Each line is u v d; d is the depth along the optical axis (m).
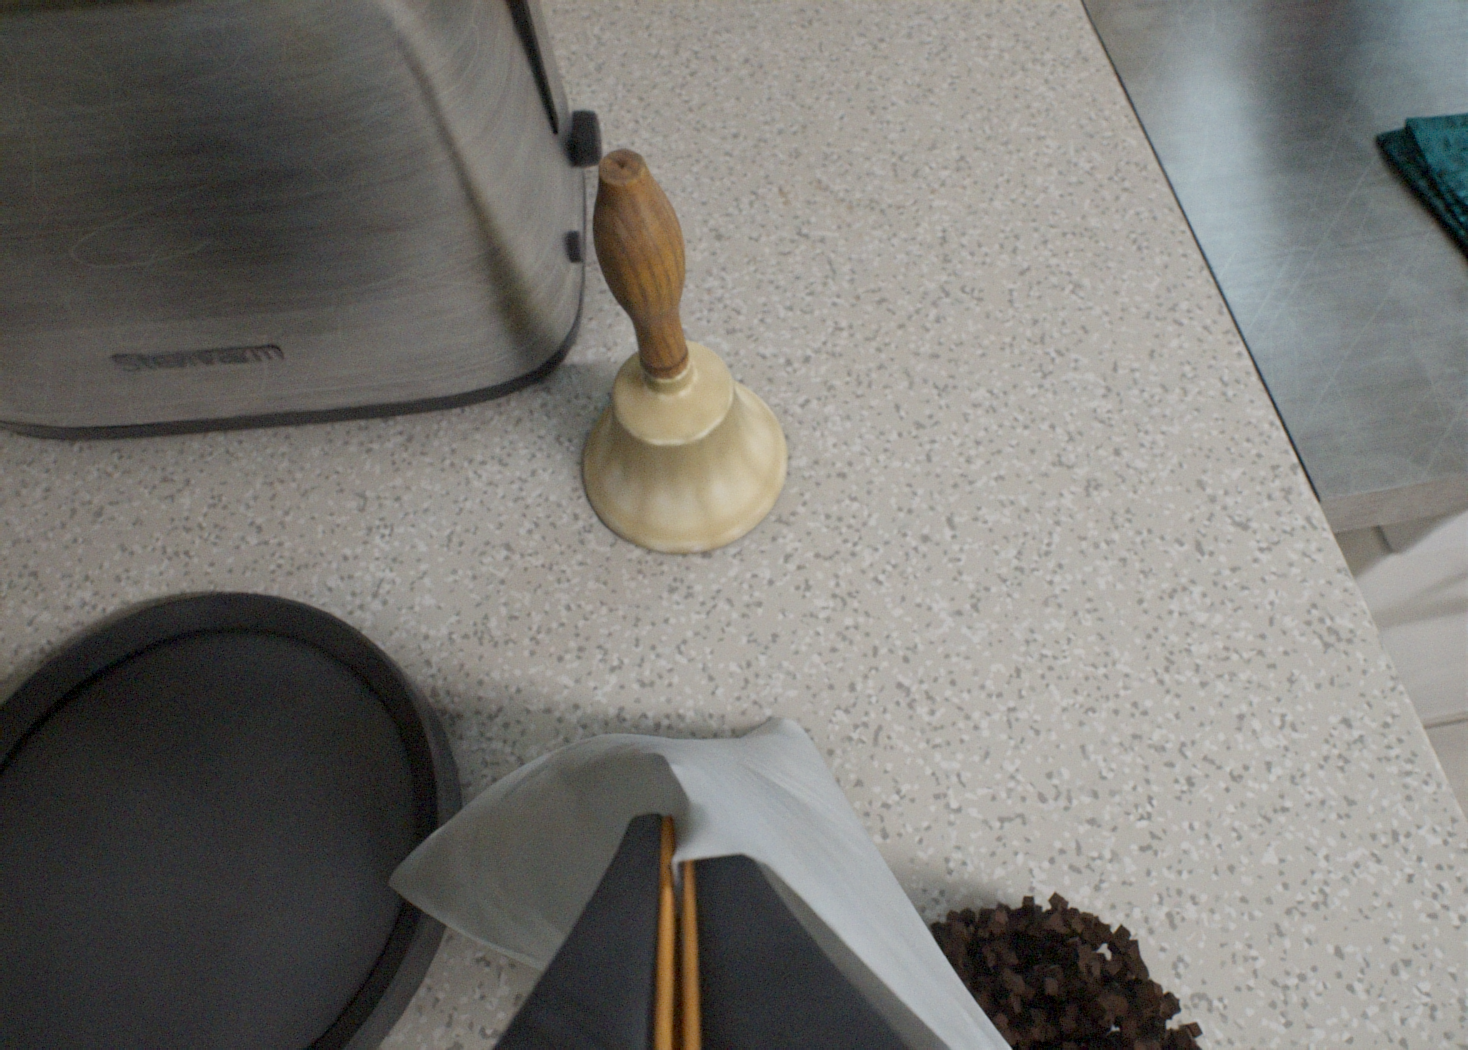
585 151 0.422
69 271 0.321
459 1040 0.316
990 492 0.391
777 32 0.509
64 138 0.276
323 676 0.353
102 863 0.328
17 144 0.277
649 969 0.085
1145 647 0.362
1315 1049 0.305
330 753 0.341
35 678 0.350
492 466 0.405
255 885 0.323
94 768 0.342
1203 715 0.351
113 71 0.261
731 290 0.439
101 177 0.289
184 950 0.315
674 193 0.465
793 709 0.357
